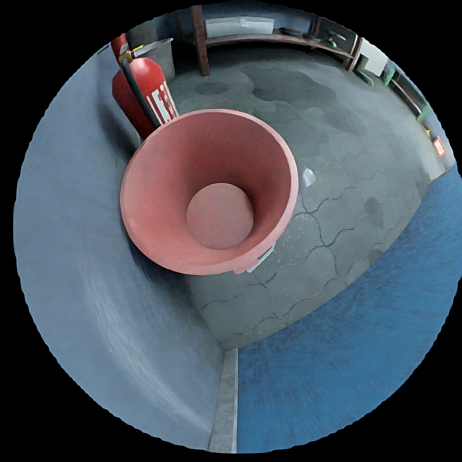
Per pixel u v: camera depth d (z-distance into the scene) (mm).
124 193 220
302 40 462
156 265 317
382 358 114
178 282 384
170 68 530
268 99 566
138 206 250
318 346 256
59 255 91
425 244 252
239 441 59
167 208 358
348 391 99
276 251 451
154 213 299
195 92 580
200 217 463
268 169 302
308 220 468
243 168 382
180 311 312
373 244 453
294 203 216
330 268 441
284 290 431
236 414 139
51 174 90
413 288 187
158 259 202
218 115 254
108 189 238
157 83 234
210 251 380
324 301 423
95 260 151
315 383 159
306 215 471
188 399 138
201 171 409
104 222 199
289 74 623
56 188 102
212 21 285
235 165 388
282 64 653
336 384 130
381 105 633
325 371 175
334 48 497
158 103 281
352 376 126
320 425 53
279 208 245
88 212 166
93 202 183
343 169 504
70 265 105
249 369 281
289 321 414
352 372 134
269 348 339
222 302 425
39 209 68
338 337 245
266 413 128
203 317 413
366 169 508
